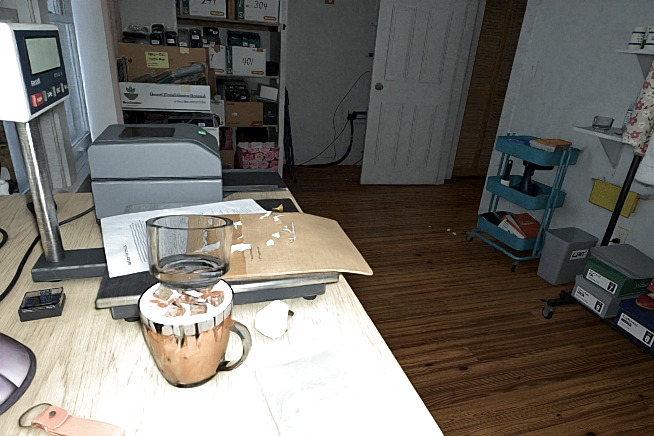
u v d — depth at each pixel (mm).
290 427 419
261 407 440
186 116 2553
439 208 3532
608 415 1584
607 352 1929
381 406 452
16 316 546
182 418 420
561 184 2417
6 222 794
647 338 1702
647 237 2174
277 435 410
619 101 2277
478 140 4326
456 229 3140
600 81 2377
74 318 550
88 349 500
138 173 782
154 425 410
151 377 467
